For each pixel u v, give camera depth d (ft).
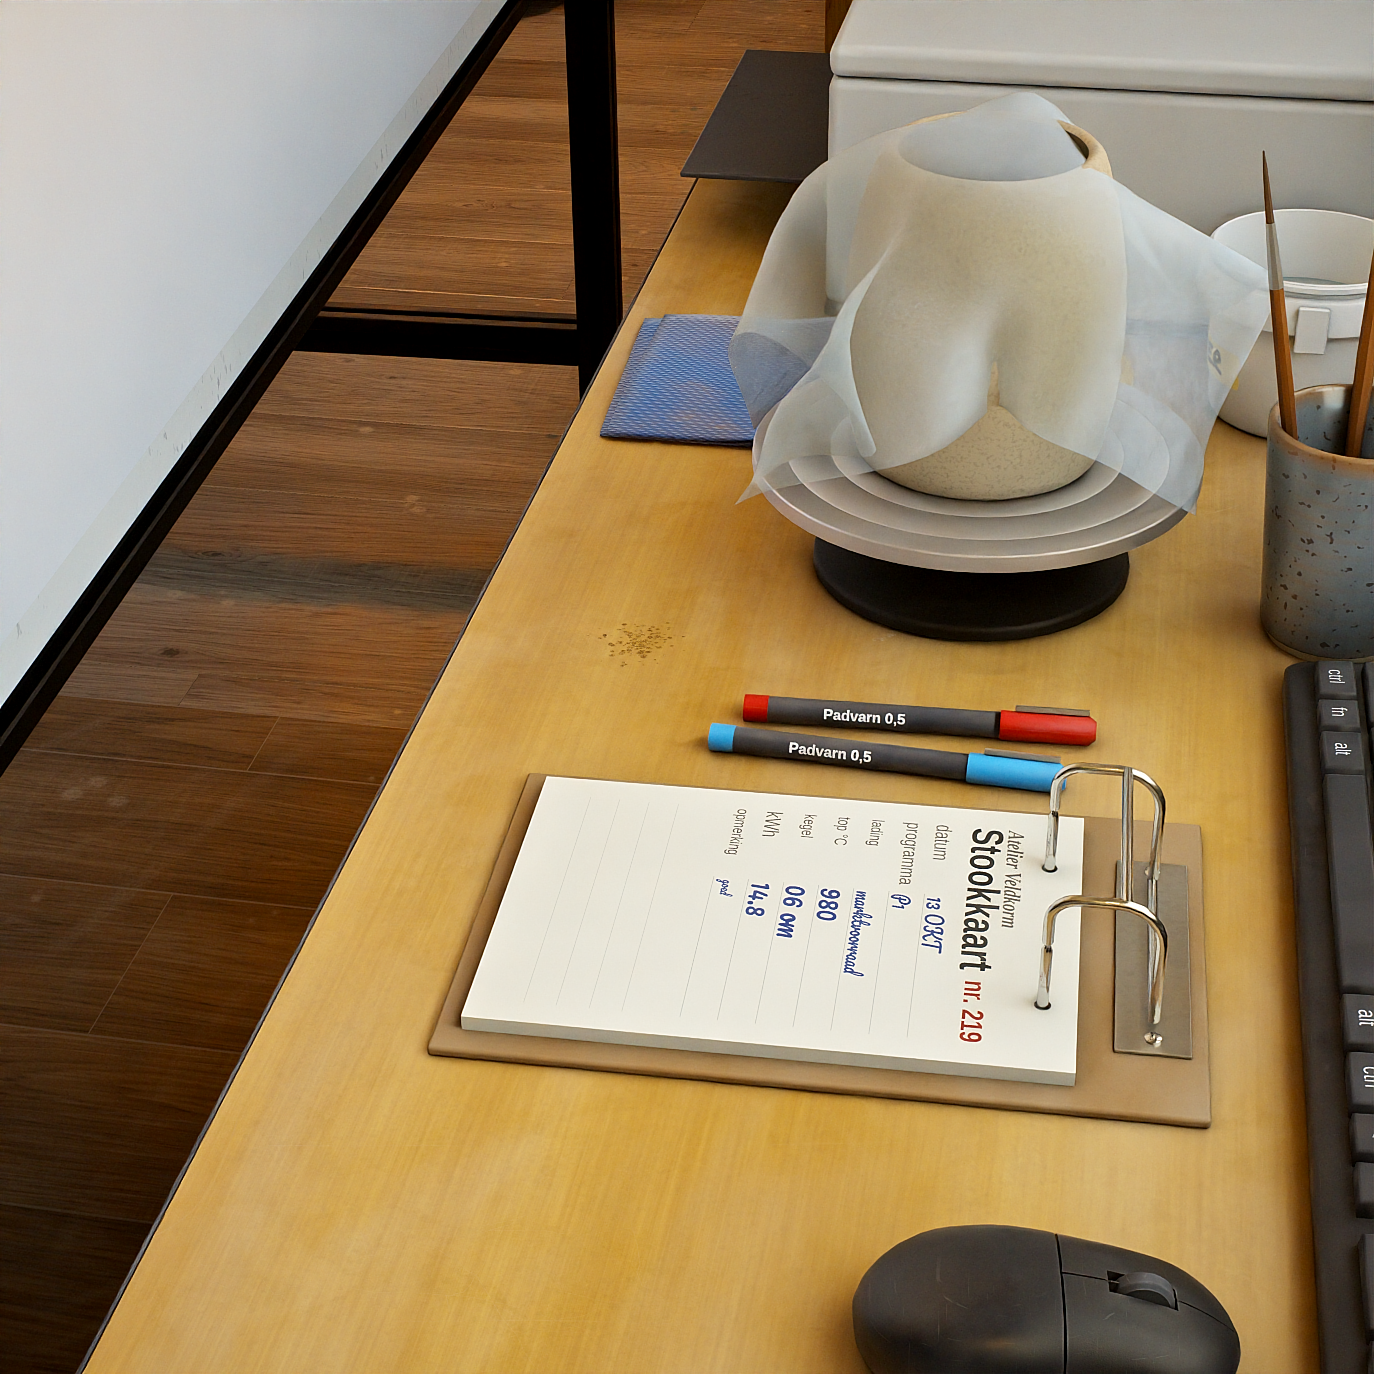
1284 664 3.463
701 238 4.824
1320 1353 2.379
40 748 7.714
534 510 3.883
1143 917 2.701
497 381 9.940
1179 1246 2.518
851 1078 2.723
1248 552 3.735
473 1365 2.398
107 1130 6.230
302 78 4.679
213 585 8.574
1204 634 3.535
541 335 8.613
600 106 8.136
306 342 8.773
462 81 6.151
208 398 4.341
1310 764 3.174
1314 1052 2.702
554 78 13.109
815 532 3.442
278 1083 2.749
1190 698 3.392
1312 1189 2.556
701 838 3.077
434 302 10.621
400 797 3.219
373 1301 2.471
